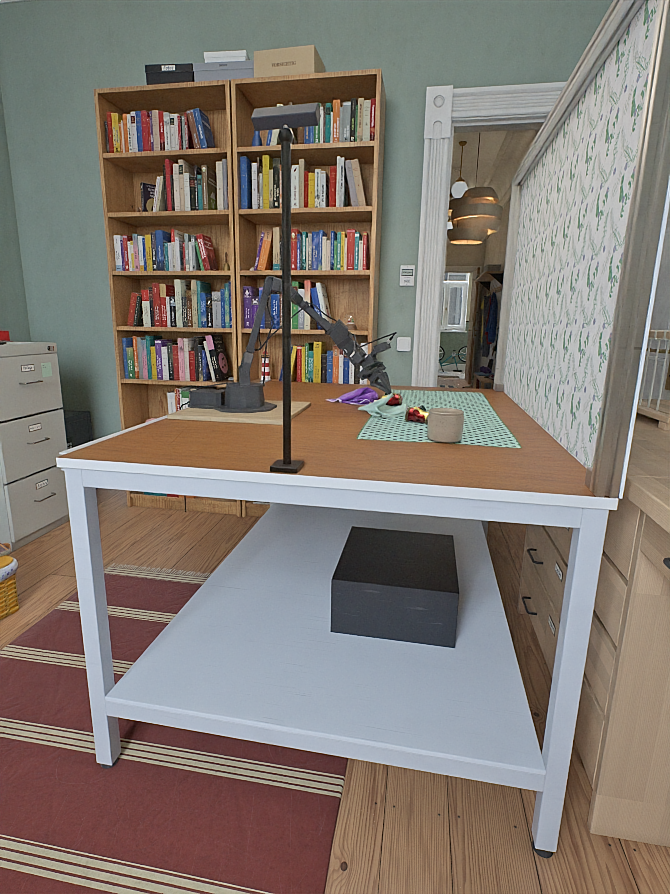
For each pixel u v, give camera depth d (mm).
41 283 3381
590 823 1211
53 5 2967
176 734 1474
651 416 1561
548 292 1602
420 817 1244
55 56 3031
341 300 3023
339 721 1232
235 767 1368
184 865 1120
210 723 1254
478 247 10401
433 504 1016
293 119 921
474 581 1912
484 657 1477
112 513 3157
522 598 1917
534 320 1791
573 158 1399
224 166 2718
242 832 1194
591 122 1251
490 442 1360
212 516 3133
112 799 1272
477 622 1649
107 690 1312
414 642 1536
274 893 1068
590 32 2537
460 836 1200
